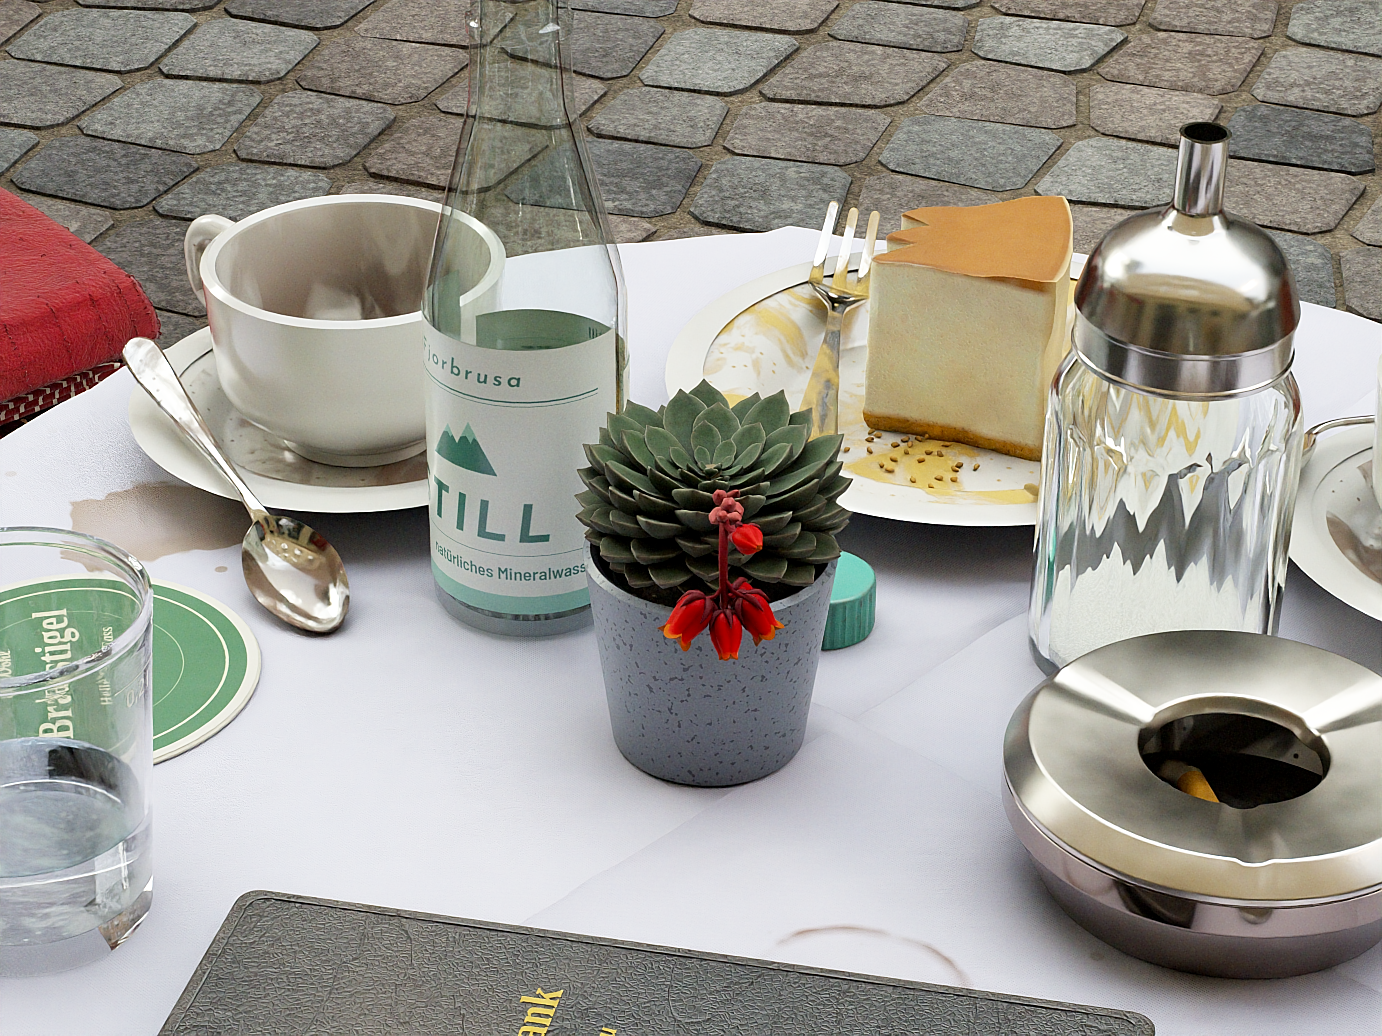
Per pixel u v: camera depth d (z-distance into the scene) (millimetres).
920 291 1003
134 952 809
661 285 1128
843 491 850
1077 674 849
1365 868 782
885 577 967
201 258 1000
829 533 858
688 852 847
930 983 785
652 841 851
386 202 1037
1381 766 816
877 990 782
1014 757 823
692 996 779
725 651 796
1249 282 848
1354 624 946
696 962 791
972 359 1007
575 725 898
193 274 1047
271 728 895
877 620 946
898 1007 776
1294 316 861
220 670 917
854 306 1067
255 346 973
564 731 895
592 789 871
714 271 1135
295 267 1040
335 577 950
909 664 926
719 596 860
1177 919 784
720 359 1047
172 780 873
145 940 813
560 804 865
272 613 947
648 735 866
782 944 814
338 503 965
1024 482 1005
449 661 925
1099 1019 773
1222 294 845
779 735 869
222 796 867
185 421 986
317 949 793
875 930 819
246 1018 769
